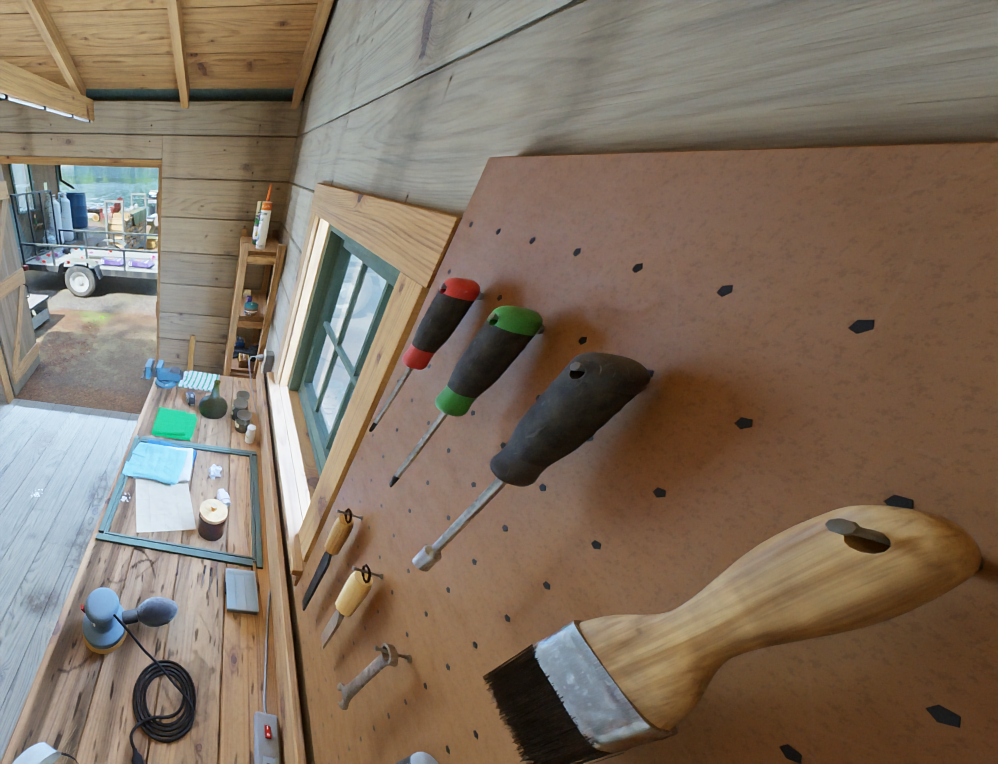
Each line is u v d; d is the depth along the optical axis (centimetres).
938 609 12.4
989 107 13.7
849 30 17.1
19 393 357.6
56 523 231.0
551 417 23.3
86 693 85.5
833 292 15.4
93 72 184.8
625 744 18.2
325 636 60.0
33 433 306.4
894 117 15.7
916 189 13.8
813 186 16.2
